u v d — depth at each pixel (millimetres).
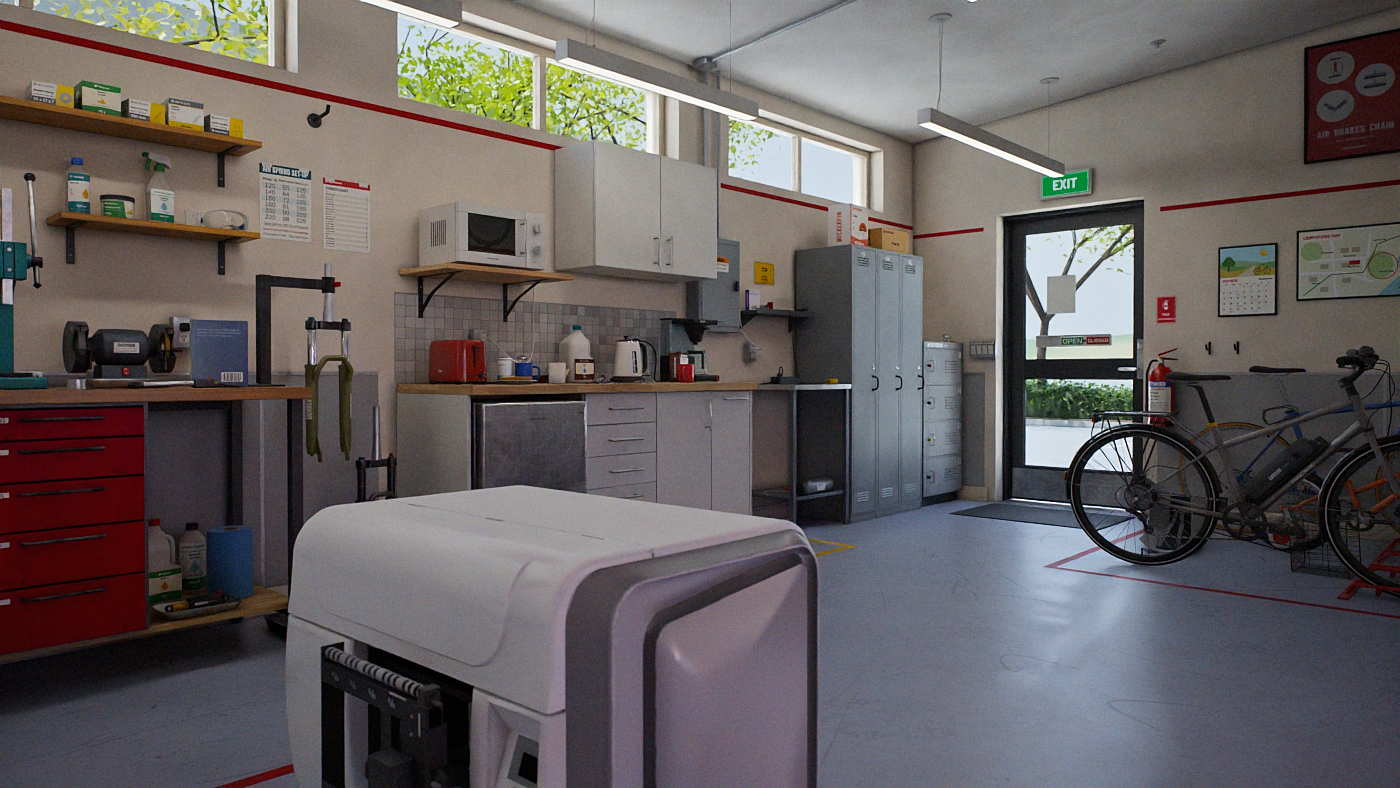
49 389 2692
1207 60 5889
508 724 1527
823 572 4464
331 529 1932
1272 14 5228
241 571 3252
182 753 2331
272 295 3701
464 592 1564
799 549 1824
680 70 5406
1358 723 2528
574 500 2158
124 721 2545
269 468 3696
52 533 2651
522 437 3842
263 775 2203
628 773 1495
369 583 1773
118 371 3116
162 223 3226
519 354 4581
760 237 5958
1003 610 3745
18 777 2190
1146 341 6161
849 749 2359
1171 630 3450
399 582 1701
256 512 3660
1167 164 6063
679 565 1567
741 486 4945
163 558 3148
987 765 2262
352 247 3944
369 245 4000
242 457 3620
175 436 3443
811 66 5599
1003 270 6972
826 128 6484
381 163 4040
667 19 4834
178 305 3449
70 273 3197
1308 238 5519
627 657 1492
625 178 4659
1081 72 5972
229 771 2226
